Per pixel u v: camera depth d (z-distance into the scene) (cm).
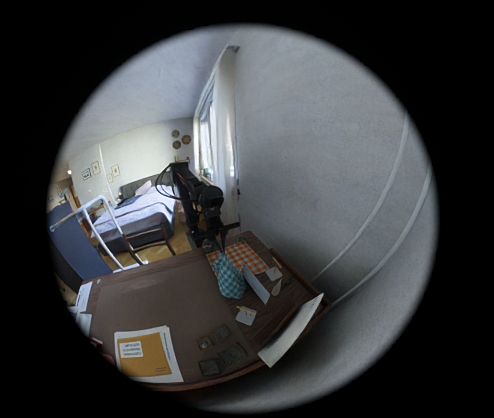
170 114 195.8
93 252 69.4
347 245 31.7
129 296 31.2
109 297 26.0
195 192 38.7
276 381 10.8
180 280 44.3
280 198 66.6
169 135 253.0
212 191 34.8
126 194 245.5
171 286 41.0
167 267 50.2
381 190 19.4
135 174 250.5
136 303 29.6
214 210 30.4
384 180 17.6
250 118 63.7
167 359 14.6
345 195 32.3
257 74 38.0
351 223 32.3
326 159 34.6
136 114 125.0
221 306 35.5
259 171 76.8
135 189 256.4
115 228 119.2
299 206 55.3
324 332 25.3
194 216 63.4
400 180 12.5
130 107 91.1
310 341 26.8
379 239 22.3
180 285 42.1
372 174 20.9
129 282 37.5
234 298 36.0
